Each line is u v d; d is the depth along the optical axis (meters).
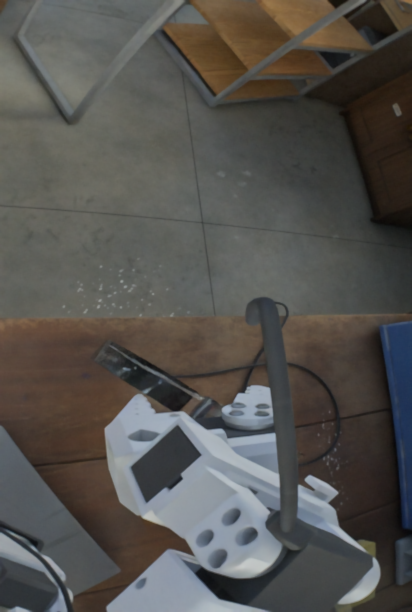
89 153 1.338
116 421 0.194
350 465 0.514
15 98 1.248
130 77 1.480
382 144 1.830
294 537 0.102
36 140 1.259
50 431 0.363
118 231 1.332
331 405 0.518
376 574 0.116
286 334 0.508
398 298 1.907
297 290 1.625
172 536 0.391
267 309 0.088
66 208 1.266
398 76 1.760
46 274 1.199
